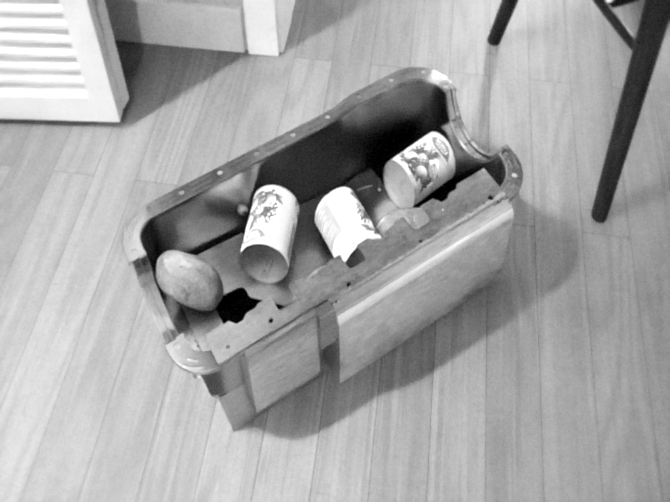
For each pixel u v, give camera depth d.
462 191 1.056
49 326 1.182
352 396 1.102
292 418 1.085
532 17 1.583
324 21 1.592
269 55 1.531
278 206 1.095
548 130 1.397
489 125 1.408
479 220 1.032
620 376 1.110
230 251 1.142
